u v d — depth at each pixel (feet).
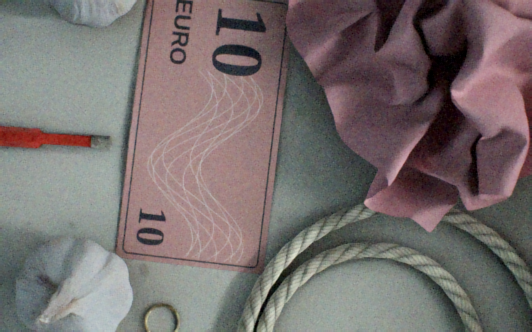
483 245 2.330
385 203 2.277
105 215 2.332
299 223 2.331
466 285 2.328
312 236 2.305
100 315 2.205
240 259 2.328
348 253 2.304
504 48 2.211
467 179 2.252
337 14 2.313
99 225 2.331
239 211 2.328
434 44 2.213
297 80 2.338
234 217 2.328
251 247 2.328
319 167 2.334
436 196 2.299
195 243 2.328
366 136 2.291
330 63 2.310
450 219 2.307
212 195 2.328
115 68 2.339
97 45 2.340
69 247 2.226
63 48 2.340
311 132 2.336
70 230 2.331
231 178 2.328
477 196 2.271
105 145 2.317
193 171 2.328
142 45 2.336
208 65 2.335
